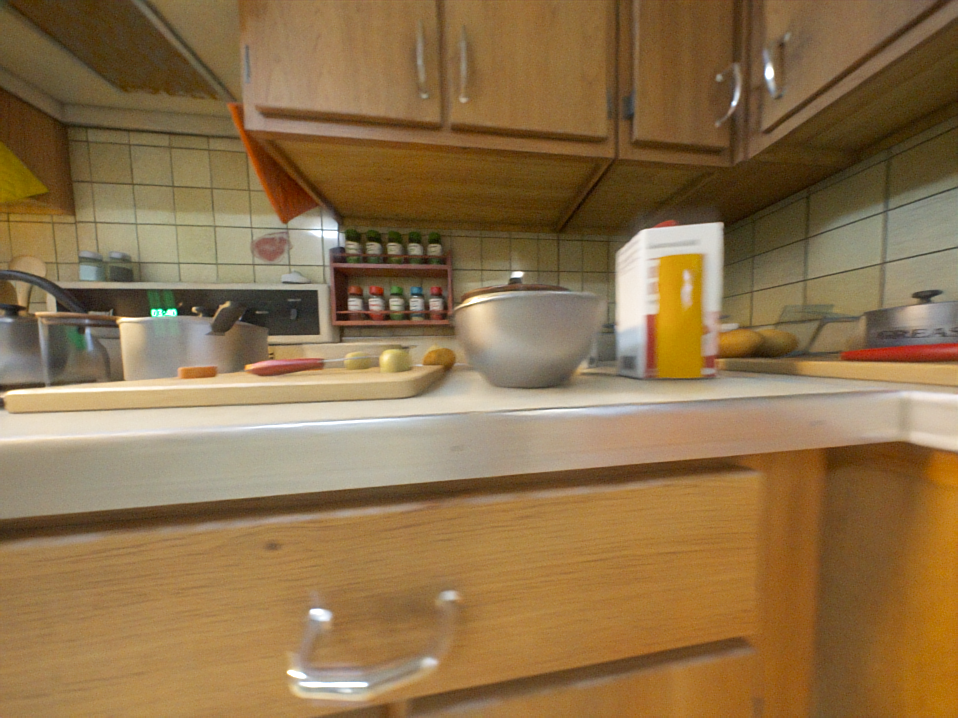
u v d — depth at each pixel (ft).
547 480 0.589
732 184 1.862
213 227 2.159
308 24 1.285
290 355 2.124
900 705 0.645
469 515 0.514
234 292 2.018
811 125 1.452
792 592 0.694
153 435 0.382
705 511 0.585
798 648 0.705
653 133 1.546
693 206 2.138
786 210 2.034
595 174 1.724
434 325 2.284
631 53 1.560
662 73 1.536
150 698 0.455
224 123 2.099
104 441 0.375
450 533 0.511
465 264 2.439
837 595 0.751
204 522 0.464
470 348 0.750
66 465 0.371
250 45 1.257
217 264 2.189
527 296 0.592
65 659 0.435
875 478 0.675
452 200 2.075
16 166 1.731
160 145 2.084
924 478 0.597
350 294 2.222
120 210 2.070
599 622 0.563
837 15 1.197
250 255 2.204
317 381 0.612
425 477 0.437
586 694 0.567
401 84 1.353
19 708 0.430
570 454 0.472
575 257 2.578
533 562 0.537
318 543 0.479
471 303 0.665
